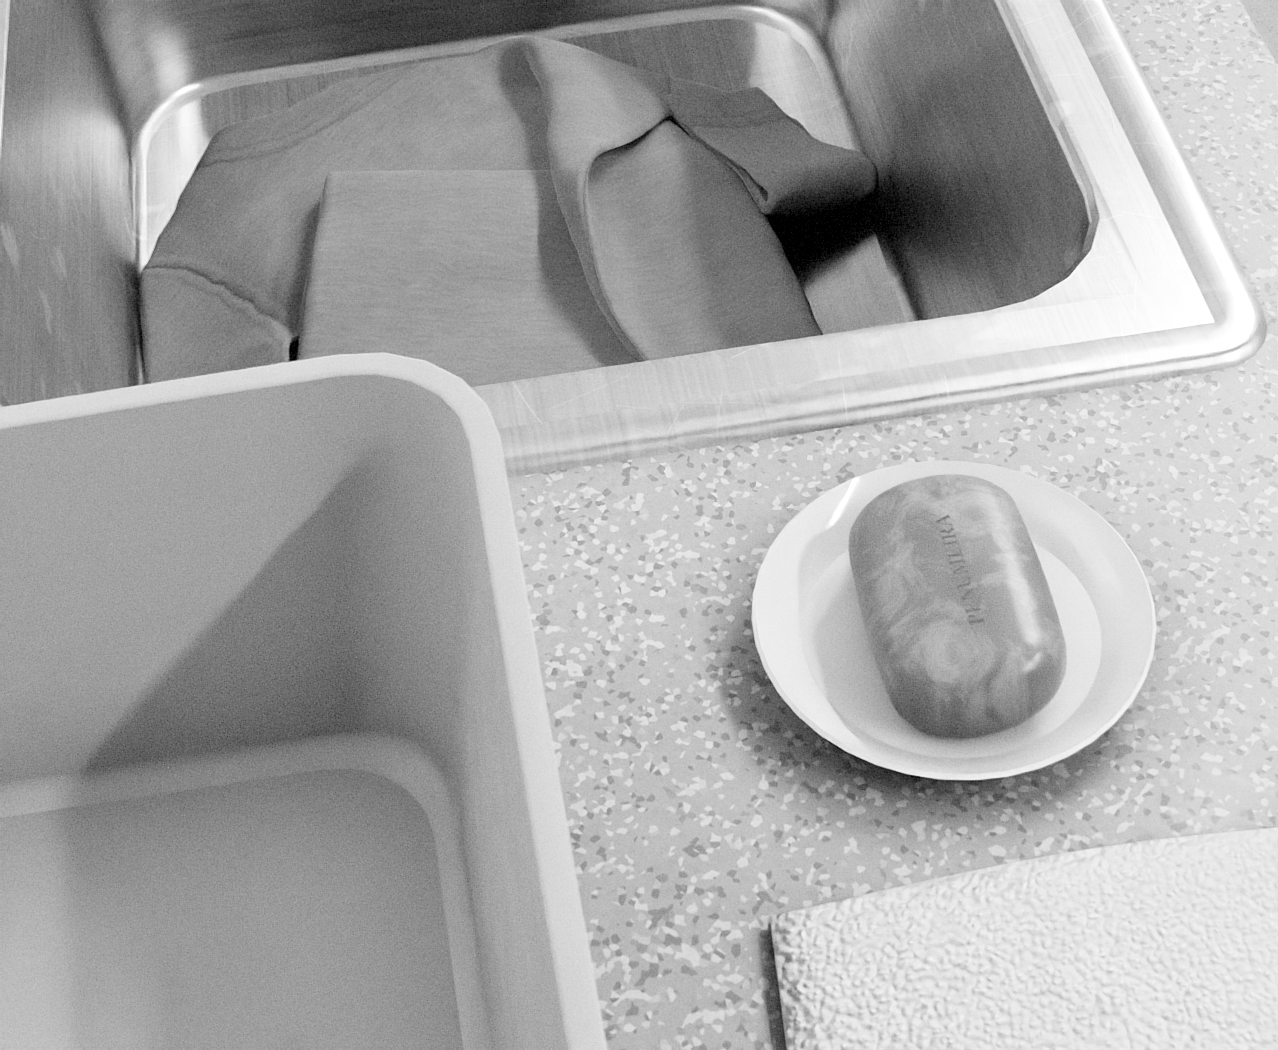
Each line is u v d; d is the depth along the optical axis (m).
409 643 0.583
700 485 0.672
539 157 1.026
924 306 0.973
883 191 1.021
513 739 0.469
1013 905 0.570
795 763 0.607
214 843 0.591
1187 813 0.591
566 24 1.121
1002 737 0.605
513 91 1.070
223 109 1.096
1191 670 0.621
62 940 0.573
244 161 1.040
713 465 0.677
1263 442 0.675
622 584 0.649
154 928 0.574
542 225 0.980
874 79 1.013
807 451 0.679
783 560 0.637
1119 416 0.684
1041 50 0.796
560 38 1.121
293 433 0.541
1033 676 0.588
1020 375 0.691
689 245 0.977
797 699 0.605
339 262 0.959
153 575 0.562
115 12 1.049
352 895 0.579
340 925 0.574
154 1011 0.559
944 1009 0.551
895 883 0.581
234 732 0.601
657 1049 0.553
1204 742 0.606
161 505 0.548
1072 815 0.592
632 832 0.595
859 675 0.620
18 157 0.816
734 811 0.598
